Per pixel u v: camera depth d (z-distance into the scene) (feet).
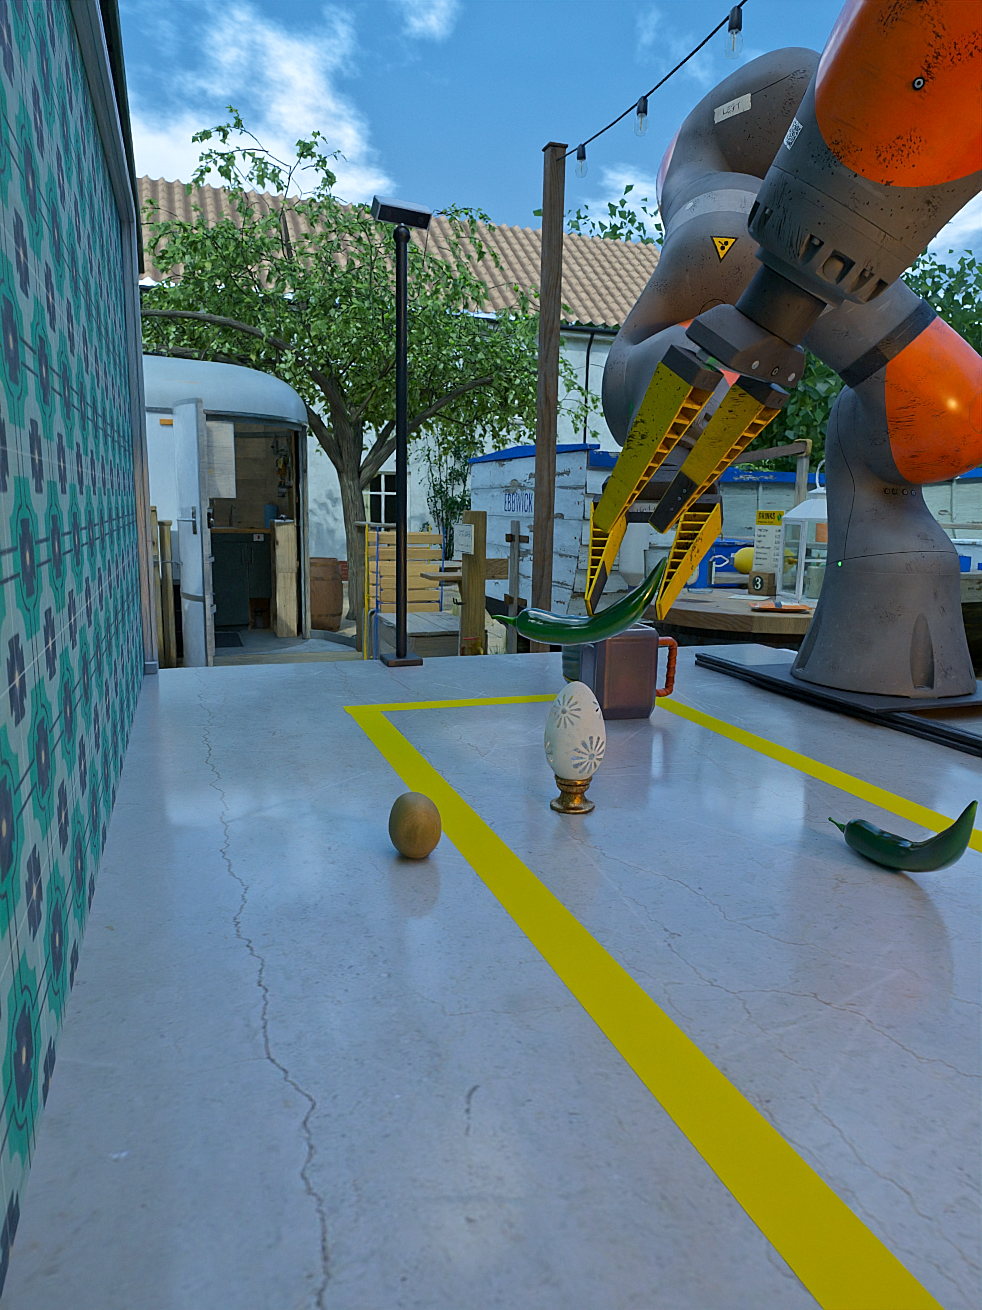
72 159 2.104
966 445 3.440
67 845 1.545
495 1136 1.187
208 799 2.497
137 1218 1.041
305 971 1.594
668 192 3.242
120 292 3.712
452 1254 0.999
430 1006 1.491
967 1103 1.271
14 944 1.078
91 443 2.255
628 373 2.751
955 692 3.649
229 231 32.209
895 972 1.628
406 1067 1.329
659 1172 1.128
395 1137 1.182
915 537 3.683
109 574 2.606
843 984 1.584
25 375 1.331
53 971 1.347
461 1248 1.008
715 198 2.908
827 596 3.914
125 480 3.505
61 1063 1.323
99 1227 1.027
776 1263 0.995
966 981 1.602
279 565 23.464
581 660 3.623
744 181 2.935
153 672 4.257
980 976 1.620
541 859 2.117
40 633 1.363
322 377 33.256
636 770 2.846
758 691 4.112
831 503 3.951
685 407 1.818
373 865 2.064
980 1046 1.407
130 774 2.709
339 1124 1.205
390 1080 1.298
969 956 1.692
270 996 1.512
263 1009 1.473
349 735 3.207
